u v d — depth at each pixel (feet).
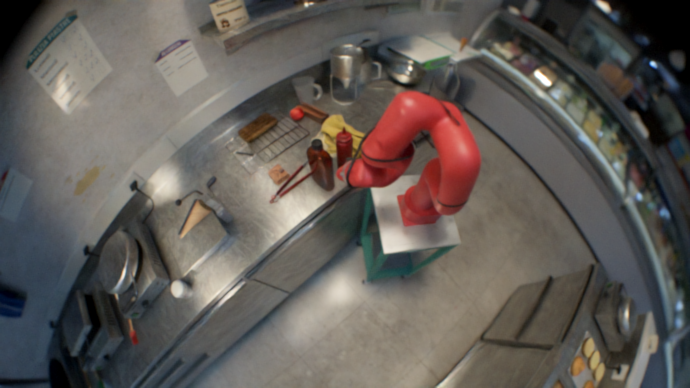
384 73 3.102
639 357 1.198
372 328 4.974
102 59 0.682
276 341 4.909
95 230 1.917
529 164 5.954
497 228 5.533
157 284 2.041
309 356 4.831
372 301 5.118
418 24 2.939
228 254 2.336
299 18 1.381
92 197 1.693
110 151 1.565
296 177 2.551
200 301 2.212
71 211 1.469
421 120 1.117
